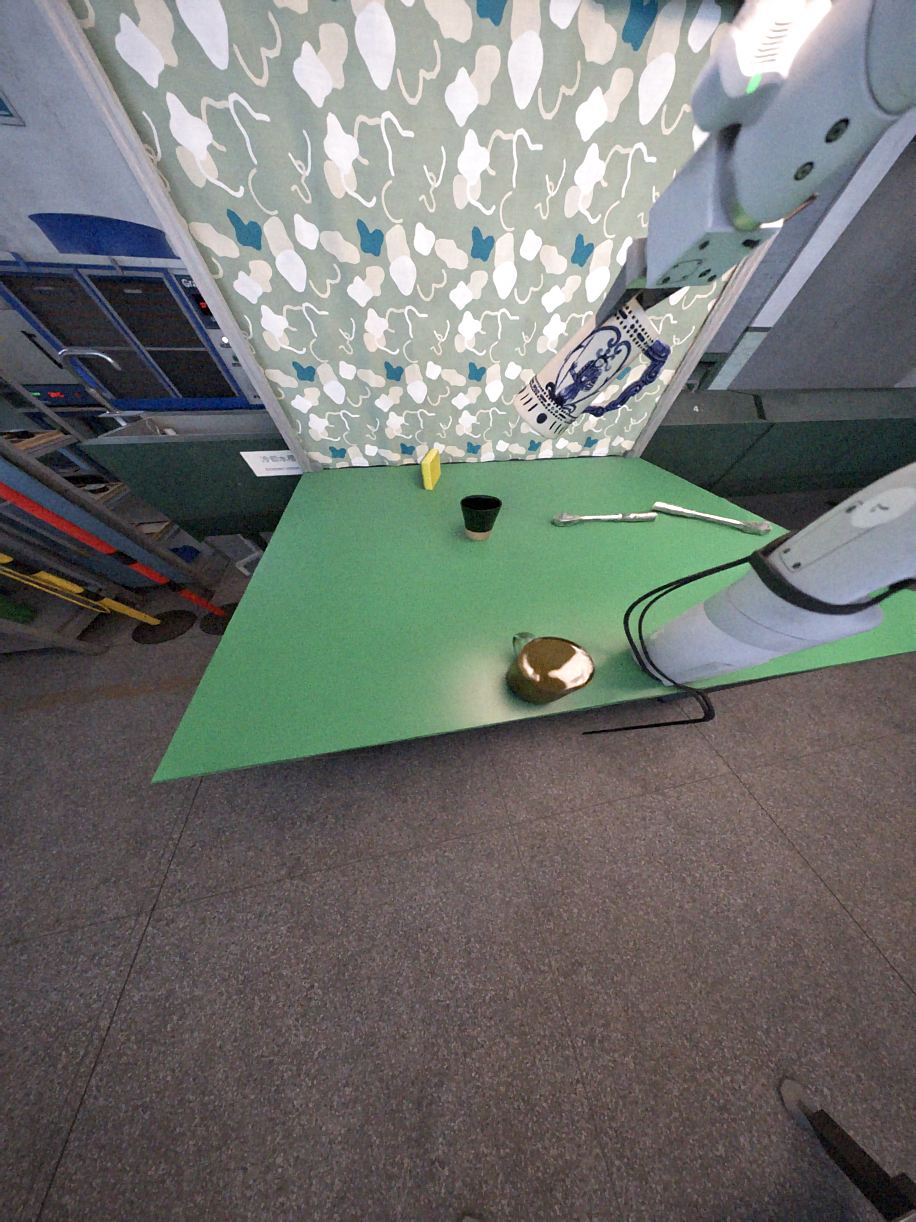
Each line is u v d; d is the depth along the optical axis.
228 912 0.677
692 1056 0.551
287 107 0.399
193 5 0.338
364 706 0.327
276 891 0.704
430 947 0.643
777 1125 0.504
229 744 0.295
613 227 0.543
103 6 0.330
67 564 1.141
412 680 0.352
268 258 0.512
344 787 0.865
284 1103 0.512
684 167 0.192
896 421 1.152
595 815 0.823
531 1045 0.557
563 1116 0.507
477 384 0.736
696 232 0.199
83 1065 0.535
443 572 0.509
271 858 0.747
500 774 0.896
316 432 0.777
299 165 0.440
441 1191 0.462
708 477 1.256
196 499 0.936
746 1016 0.584
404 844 0.771
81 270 1.195
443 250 0.537
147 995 0.592
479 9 0.363
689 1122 0.505
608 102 0.431
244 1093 0.518
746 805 0.846
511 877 0.728
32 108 1.191
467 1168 0.474
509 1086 0.526
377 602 0.451
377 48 0.373
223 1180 0.465
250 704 0.327
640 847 0.774
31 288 1.238
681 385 0.796
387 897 0.699
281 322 0.584
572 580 0.498
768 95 0.153
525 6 0.366
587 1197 0.460
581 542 0.588
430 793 0.857
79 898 0.690
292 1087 0.523
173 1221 0.443
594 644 0.397
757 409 1.099
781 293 1.120
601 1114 0.509
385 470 0.870
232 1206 0.452
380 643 0.393
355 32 0.364
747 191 0.177
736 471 1.252
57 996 0.590
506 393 0.771
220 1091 0.519
